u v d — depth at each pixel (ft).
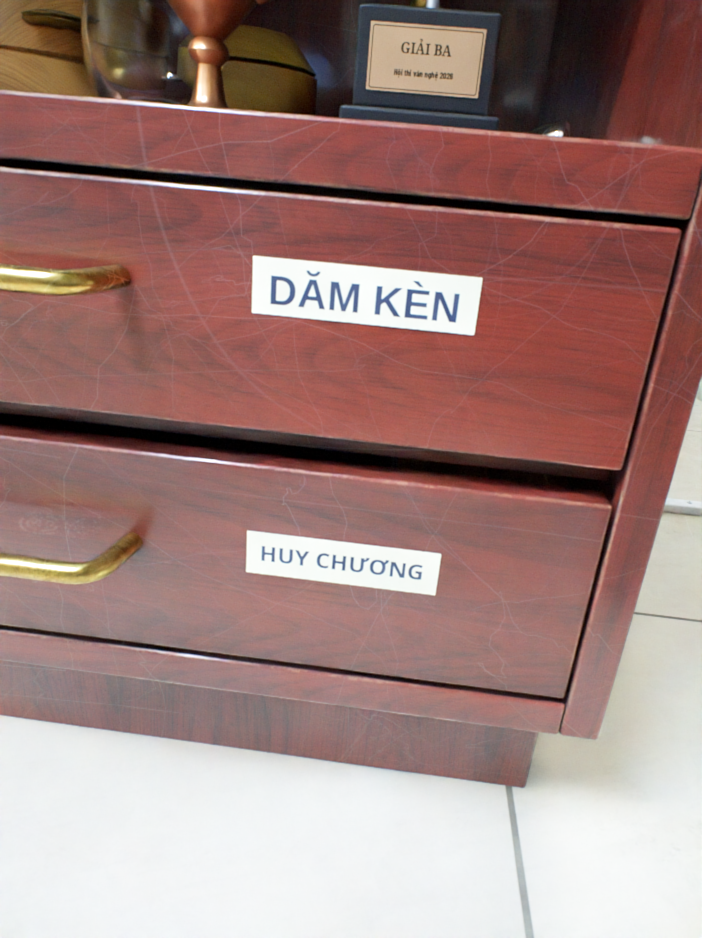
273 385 0.913
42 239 0.869
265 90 1.537
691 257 0.806
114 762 1.252
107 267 0.840
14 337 0.923
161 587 1.056
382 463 1.644
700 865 1.154
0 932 0.956
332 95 2.077
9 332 0.921
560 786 1.288
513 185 0.795
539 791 1.273
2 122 0.823
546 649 1.031
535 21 1.955
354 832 1.156
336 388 0.906
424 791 1.250
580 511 0.940
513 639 1.030
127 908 1.003
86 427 1.684
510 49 1.987
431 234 0.821
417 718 1.233
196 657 1.107
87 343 0.916
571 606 0.998
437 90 0.962
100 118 0.811
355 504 0.969
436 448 0.926
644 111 1.019
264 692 1.119
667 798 1.283
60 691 1.292
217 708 1.270
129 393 0.938
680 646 1.755
